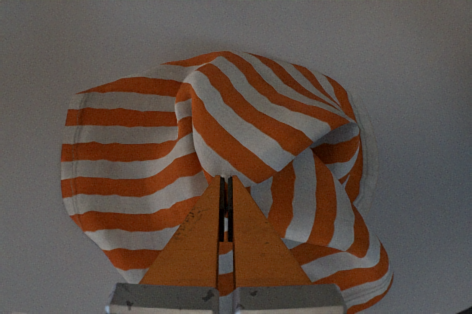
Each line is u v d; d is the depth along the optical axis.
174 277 0.104
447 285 0.203
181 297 0.090
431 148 0.242
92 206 0.203
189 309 0.086
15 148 0.225
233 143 0.185
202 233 0.129
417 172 0.234
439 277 0.205
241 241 0.125
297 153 0.185
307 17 0.283
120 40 0.264
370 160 0.234
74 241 0.204
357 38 0.278
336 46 0.273
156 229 0.205
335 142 0.202
